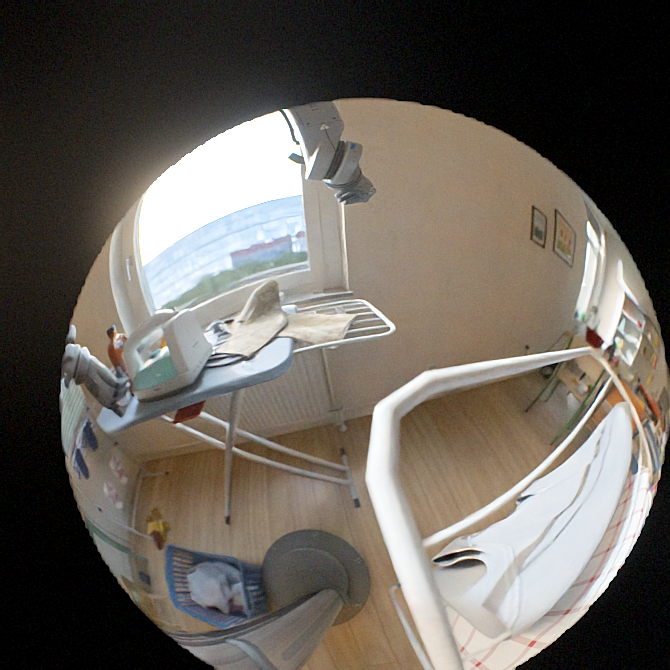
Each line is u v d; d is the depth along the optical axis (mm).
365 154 270
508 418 1245
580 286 882
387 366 1105
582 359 657
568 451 928
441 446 1132
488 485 905
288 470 704
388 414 82
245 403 866
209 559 568
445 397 1437
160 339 594
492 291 875
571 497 97
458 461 1045
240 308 732
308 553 612
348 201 243
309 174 106
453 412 1324
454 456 1073
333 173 111
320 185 419
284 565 559
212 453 1103
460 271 760
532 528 103
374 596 552
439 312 925
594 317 1331
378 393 1241
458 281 803
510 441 1097
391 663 237
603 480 56
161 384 206
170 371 202
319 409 1043
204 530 695
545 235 523
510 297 924
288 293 772
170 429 887
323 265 710
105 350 300
